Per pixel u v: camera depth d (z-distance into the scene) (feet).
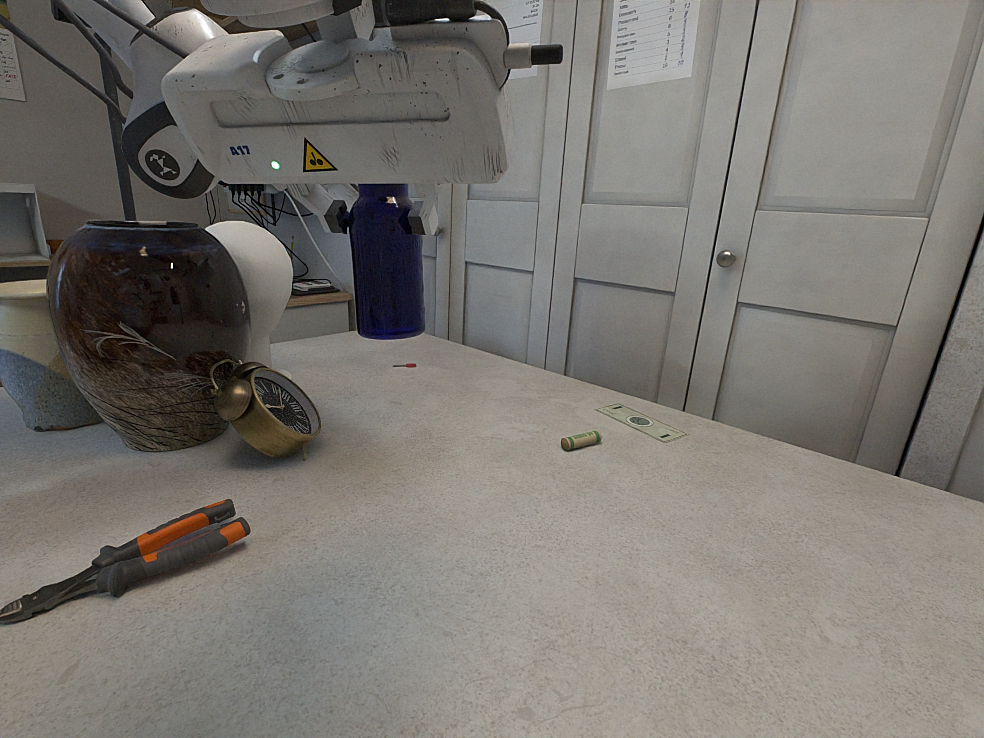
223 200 7.644
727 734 1.075
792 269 2.800
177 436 2.127
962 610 1.468
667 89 3.062
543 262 3.963
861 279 2.591
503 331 4.410
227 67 0.807
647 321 3.466
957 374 2.290
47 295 1.846
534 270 4.039
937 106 2.260
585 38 3.349
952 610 1.467
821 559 1.677
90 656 1.168
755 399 3.081
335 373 3.274
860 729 1.096
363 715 1.076
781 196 2.767
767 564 1.639
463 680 1.173
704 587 1.520
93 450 2.117
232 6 0.667
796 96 2.623
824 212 2.666
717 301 3.116
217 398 1.911
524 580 1.511
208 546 1.474
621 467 2.240
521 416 2.746
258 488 1.913
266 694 1.108
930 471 2.428
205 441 2.245
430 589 1.453
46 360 2.133
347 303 5.639
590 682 1.185
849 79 2.458
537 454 2.319
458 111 0.820
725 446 2.511
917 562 1.682
